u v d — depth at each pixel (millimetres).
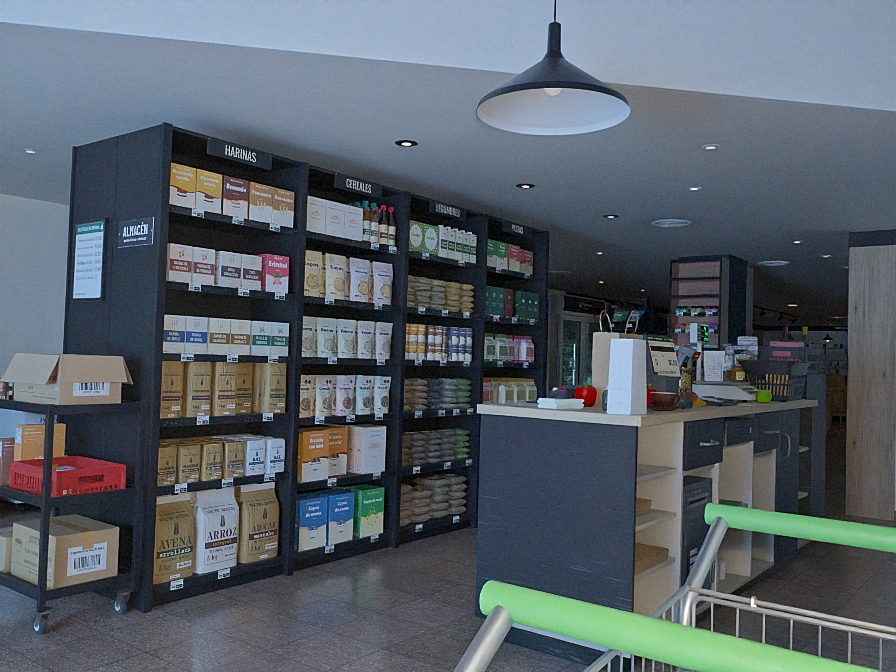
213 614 3455
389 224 4758
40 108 3770
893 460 6157
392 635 3266
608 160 4400
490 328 6196
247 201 3909
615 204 5613
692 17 3217
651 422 2946
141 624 3301
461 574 4221
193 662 2918
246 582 3933
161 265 3495
